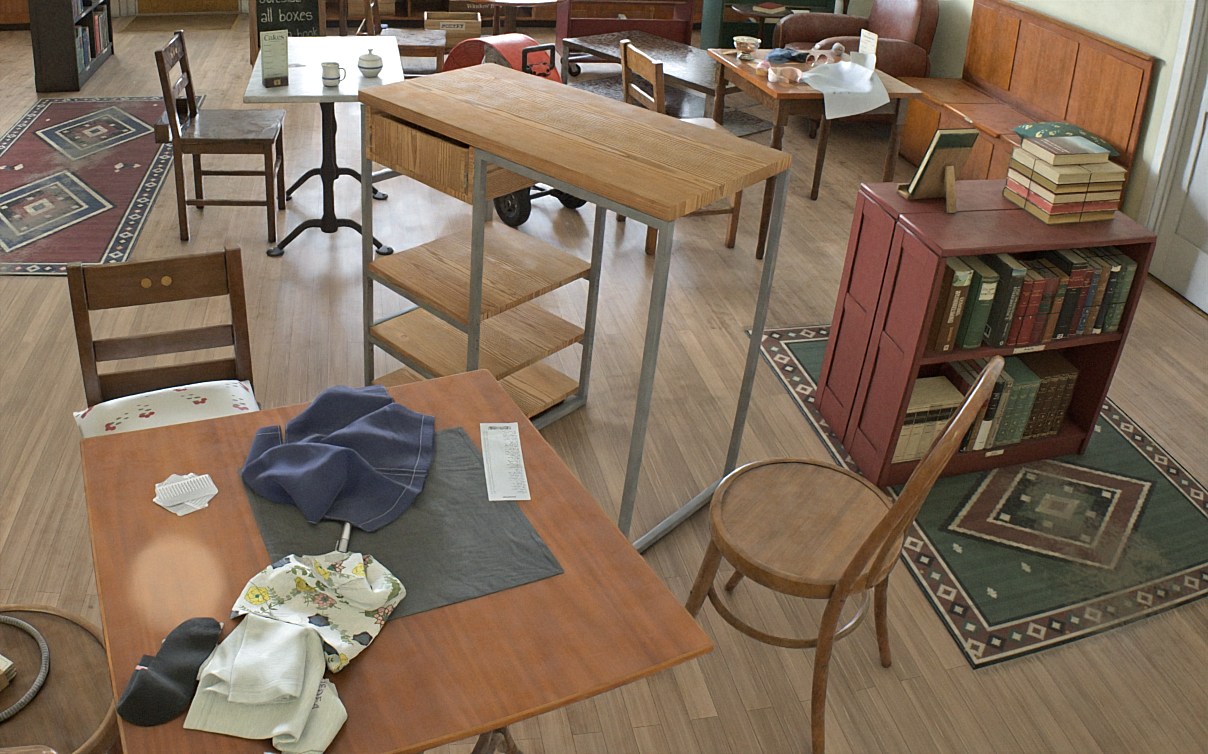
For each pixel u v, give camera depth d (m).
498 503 1.418
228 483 1.447
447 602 1.220
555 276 2.717
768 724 1.757
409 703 1.055
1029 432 2.484
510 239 2.947
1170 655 1.737
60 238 3.967
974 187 2.599
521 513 1.396
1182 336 3.156
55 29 5.917
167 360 3.117
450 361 2.694
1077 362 2.575
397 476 1.471
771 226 2.263
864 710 1.762
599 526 1.367
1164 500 2.271
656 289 1.968
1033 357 2.518
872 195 2.557
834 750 1.671
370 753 0.982
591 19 6.409
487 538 1.343
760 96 3.841
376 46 4.220
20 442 2.642
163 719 1.004
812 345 3.233
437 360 2.698
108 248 3.892
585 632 1.166
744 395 2.426
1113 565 2.061
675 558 2.271
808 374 3.057
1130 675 1.711
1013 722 1.660
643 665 1.108
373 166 4.861
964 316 2.345
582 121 2.402
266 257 3.869
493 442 1.566
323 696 1.034
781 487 1.854
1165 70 3.493
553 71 4.195
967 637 1.915
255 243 3.989
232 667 1.068
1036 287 2.283
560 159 2.141
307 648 1.104
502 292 2.624
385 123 2.564
